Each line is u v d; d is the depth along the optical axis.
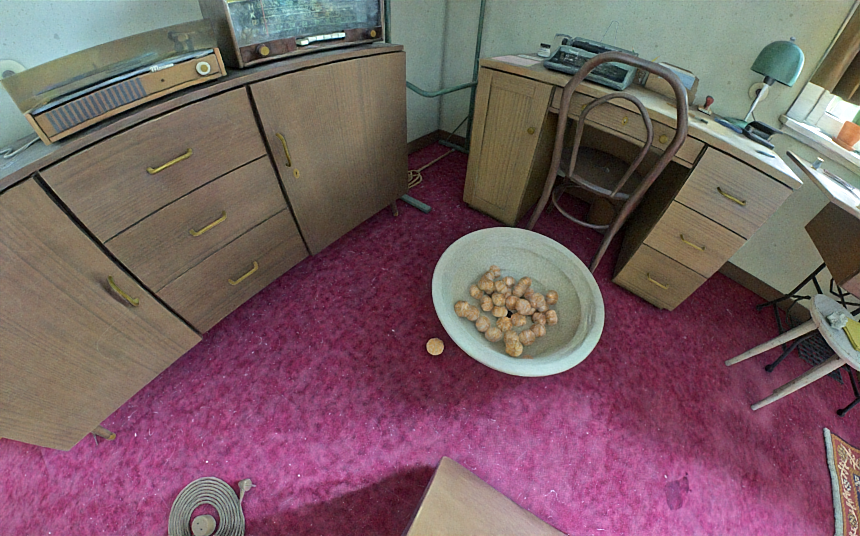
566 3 1.048
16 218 0.243
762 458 0.616
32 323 0.299
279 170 0.706
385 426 0.737
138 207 0.435
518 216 1.311
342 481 0.617
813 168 0.620
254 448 0.638
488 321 0.958
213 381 0.750
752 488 0.556
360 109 0.830
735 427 0.708
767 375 0.839
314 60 0.630
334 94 0.724
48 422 0.343
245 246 0.721
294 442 0.670
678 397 0.807
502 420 0.770
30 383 0.304
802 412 0.705
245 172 0.623
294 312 0.974
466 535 0.228
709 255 0.787
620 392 0.831
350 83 0.746
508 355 0.892
